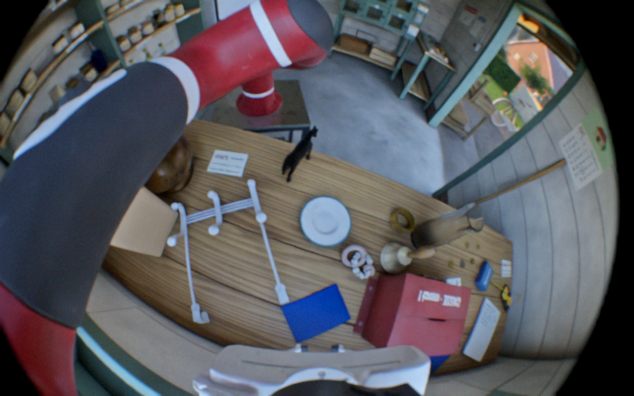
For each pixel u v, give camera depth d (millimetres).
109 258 374
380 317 347
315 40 175
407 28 1434
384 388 73
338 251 454
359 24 1993
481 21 697
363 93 2003
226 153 515
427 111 2018
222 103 792
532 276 403
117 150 72
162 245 401
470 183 1105
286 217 471
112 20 422
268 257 435
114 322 200
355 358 143
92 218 58
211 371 110
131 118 79
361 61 2325
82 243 51
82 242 51
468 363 339
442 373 335
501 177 787
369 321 381
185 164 403
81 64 425
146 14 640
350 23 2025
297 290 415
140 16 607
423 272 450
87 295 53
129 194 90
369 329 363
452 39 1337
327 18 163
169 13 666
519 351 270
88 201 55
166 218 396
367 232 477
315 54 218
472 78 1144
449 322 290
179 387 144
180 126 138
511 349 325
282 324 384
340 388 71
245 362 136
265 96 723
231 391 97
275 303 401
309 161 532
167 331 295
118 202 79
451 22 1267
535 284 366
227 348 158
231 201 472
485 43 772
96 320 164
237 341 358
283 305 400
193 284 393
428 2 1192
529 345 231
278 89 851
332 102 1874
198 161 502
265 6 137
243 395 94
